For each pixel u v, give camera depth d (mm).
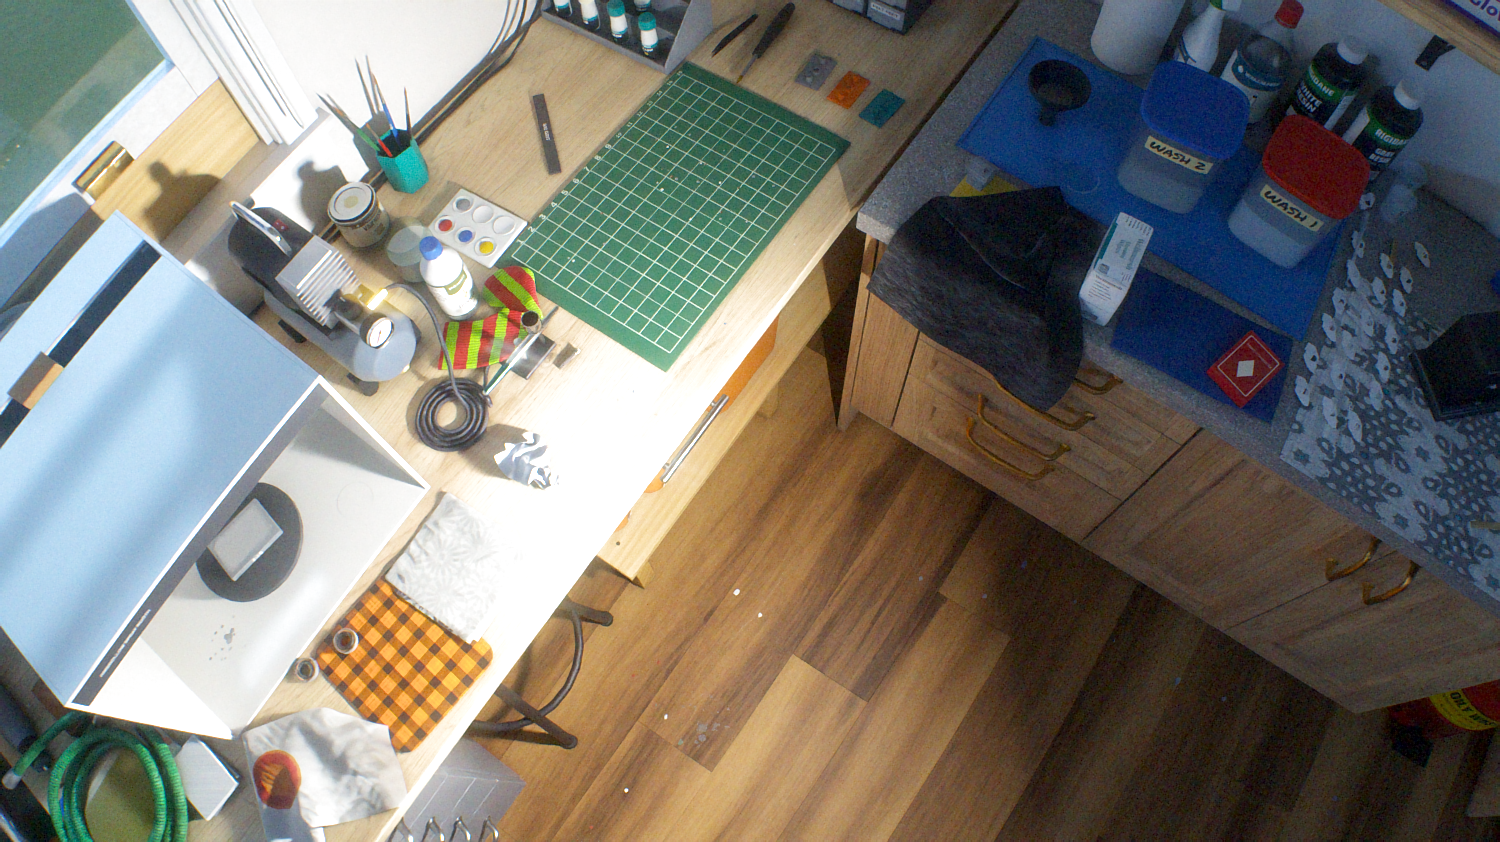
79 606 756
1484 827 1665
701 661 1853
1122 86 1350
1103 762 1763
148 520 791
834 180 1336
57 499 798
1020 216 1246
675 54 1403
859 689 1830
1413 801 1700
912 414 1767
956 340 1360
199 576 1097
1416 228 1260
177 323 875
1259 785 1733
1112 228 1128
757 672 1844
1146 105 1142
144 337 869
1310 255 1231
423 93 1366
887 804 1740
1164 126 1131
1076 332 1176
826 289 1933
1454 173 1245
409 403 1199
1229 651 1846
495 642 1077
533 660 1851
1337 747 1756
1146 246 1119
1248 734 1776
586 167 1344
